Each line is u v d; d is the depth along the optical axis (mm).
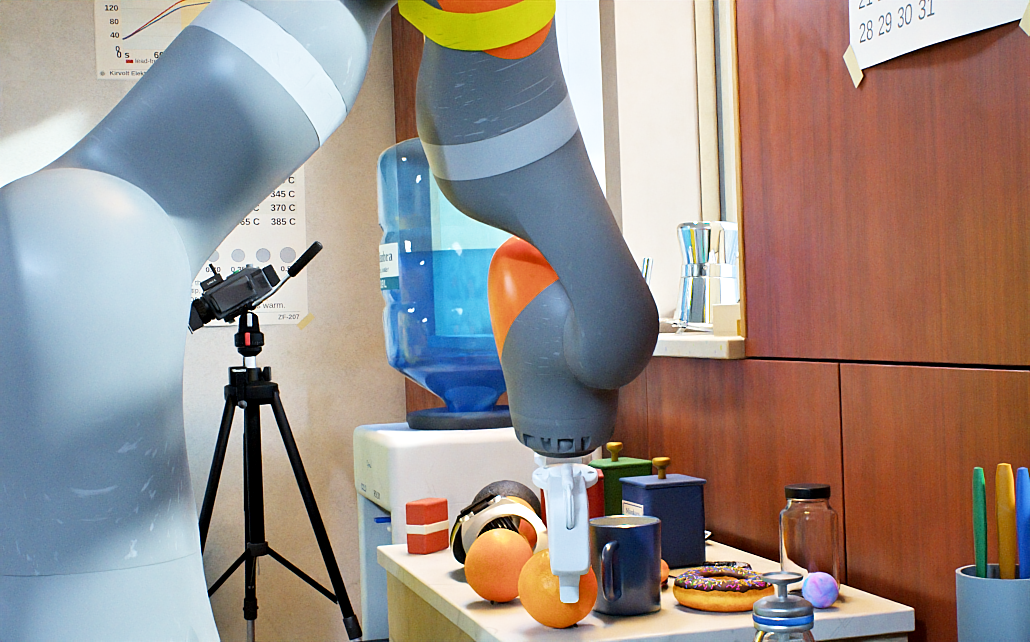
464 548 1708
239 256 3835
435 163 1259
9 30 3678
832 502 1679
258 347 3346
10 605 1008
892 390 1545
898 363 1560
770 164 1798
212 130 1085
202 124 1085
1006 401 1353
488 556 1545
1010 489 969
